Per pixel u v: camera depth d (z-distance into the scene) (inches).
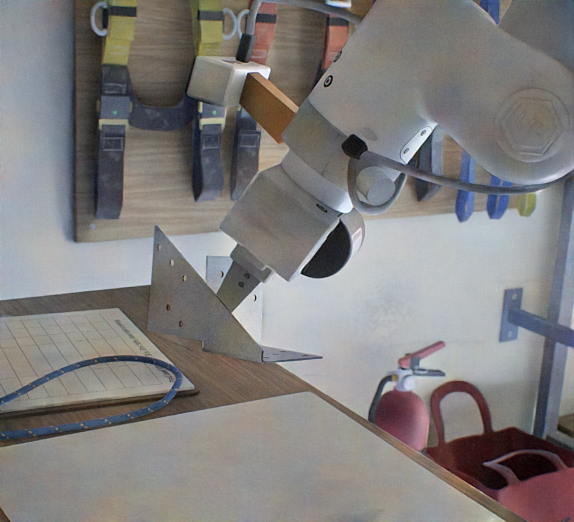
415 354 85.69
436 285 92.04
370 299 88.26
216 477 25.24
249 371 32.84
